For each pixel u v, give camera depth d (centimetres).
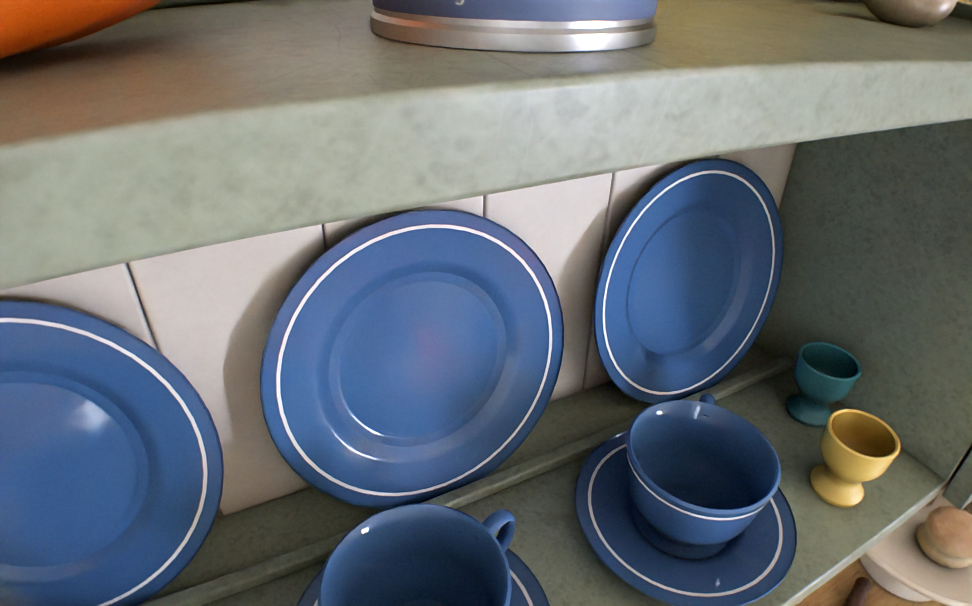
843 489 39.2
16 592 28.4
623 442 42.3
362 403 35.9
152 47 11.1
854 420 40.0
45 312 25.4
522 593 32.4
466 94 8.3
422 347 36.6
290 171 7.6
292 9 16.5
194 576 33.9
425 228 33.2
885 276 42.5
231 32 12.6
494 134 8.8
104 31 13.7
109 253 7.0
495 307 38.1
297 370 32.4
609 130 9.8
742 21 17.2
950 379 39.5
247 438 35.8
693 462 39.5
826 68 11.6
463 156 8.7
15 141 6.0
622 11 10.9
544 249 39.6
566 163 9.7
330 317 32.5
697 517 31.4
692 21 16.2
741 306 49.1
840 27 18.3
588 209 39.6
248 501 38.3
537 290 38.2
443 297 36.2
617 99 9.5
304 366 32.6
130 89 8.0
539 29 10.4
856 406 47.3
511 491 40.3
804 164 46.5
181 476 31.1
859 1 33.0
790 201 48.6
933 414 41.2
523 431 41.3
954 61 14.1
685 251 44.9
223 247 29.2
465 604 31.2
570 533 37.6
